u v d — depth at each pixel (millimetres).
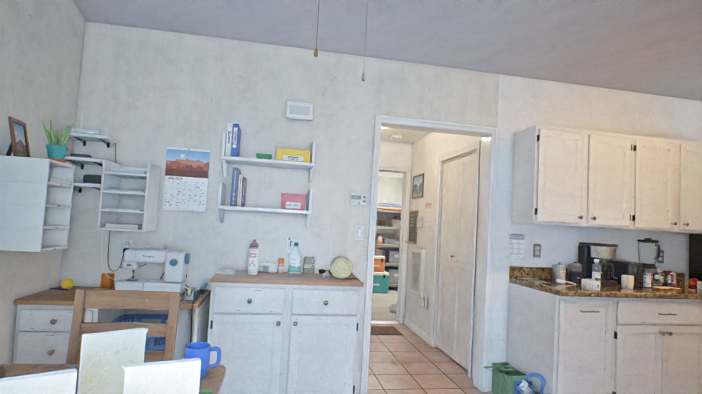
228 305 2610
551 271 3480
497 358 3378
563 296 2857
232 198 2857
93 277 2874
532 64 3361
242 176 2911
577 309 2859
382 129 4982
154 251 2703
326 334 2718
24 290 2422
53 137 2187
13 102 2210
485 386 3338
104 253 2894
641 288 3194
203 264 3008
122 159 2943
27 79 2317
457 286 4088
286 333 2684
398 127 3420
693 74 3450
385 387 3308
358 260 3212
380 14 2840
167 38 3036
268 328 2654
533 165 3196
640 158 3332
